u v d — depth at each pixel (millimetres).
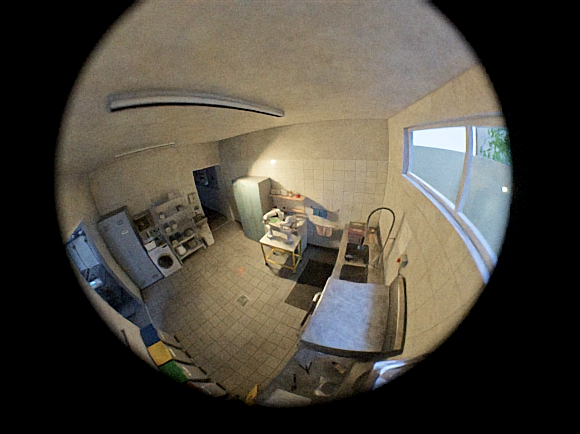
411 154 983
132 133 595
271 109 1123
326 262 2399
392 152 1466
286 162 2704
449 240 223
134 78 157
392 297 482
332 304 666
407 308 278
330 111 1392
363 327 374
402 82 399
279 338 905
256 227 3102
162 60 179
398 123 1103
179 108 631
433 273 244
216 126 1568
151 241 1734
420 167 1375
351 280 1365
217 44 231
